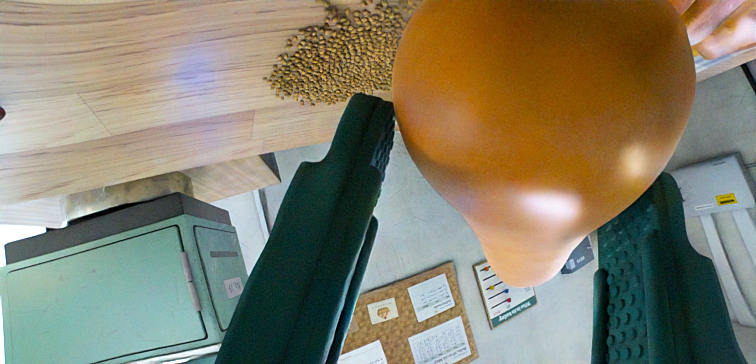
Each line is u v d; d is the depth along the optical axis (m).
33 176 0.146
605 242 0.090
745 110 1.883
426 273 1.649
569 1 0.051
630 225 0.080
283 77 0.149
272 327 0.054
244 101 0.158
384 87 0.193
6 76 0.085
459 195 0.069
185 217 0.362
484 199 0.065
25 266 0.325
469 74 0.055
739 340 1.935
